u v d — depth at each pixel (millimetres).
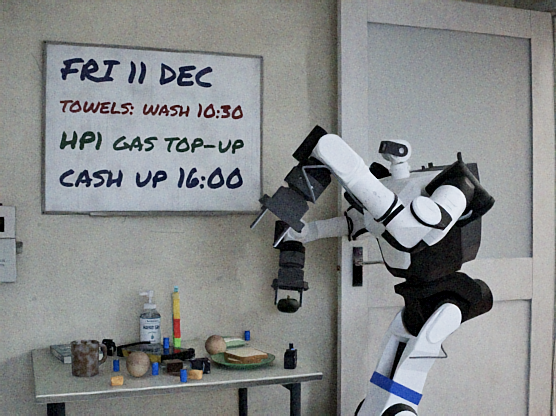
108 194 2374
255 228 2583
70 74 2322
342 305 2535
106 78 2366
